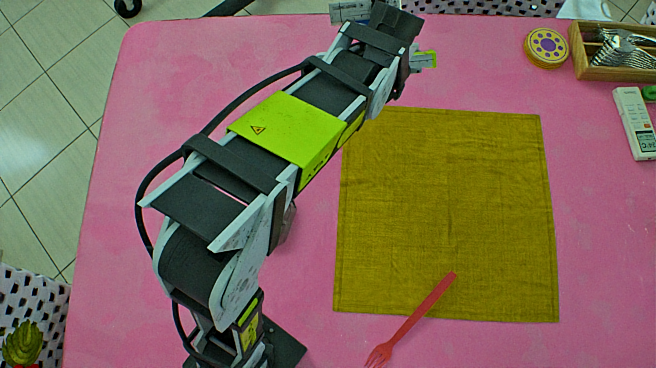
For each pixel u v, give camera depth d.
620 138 0.752
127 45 0.837
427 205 0.723
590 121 0.765
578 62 0.783
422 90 0.797
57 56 1.810
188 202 0.265
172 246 0.297
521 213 0.712
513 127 0.765
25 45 1.846
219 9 1.692
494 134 0.760
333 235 0.714
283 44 0.834
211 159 0.285
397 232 0.710
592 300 0.661
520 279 0.677
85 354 0.652
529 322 0.656
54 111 1.715
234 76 0.822
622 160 0.738
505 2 0.922
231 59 0.832
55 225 1.549
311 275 0.694
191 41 0.844
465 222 0.711
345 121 0.364
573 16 1.777
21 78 1.782
